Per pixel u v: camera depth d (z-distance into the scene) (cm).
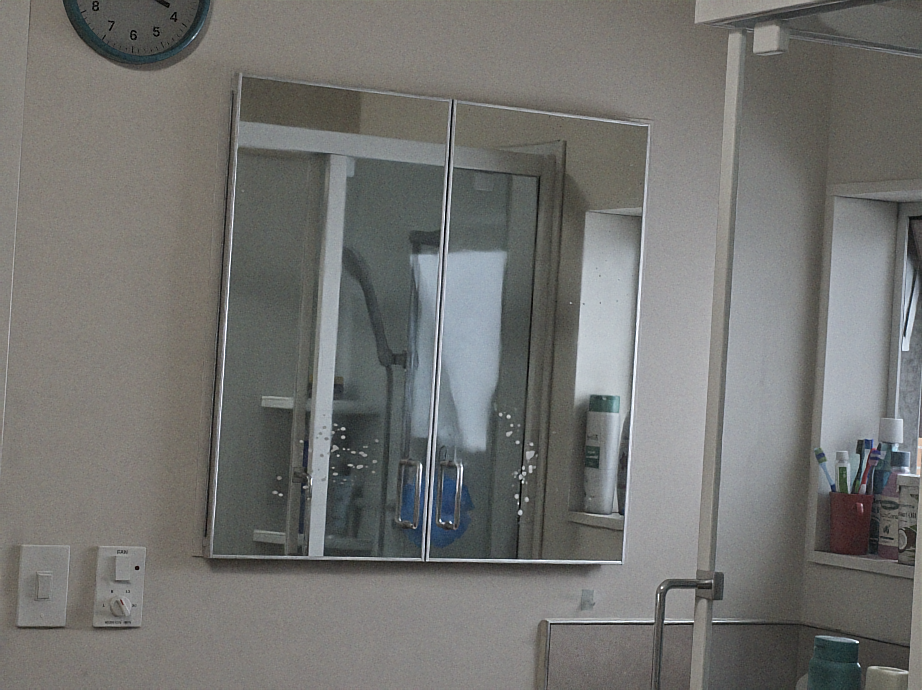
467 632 362.2
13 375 326.5
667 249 378.8
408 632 357.2
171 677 338.7
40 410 328.4
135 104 334.4
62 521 330.3
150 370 336.2
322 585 350.1
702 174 381.8
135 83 334.3
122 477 334.5
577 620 370.8
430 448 354.6
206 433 340.3
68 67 329.5
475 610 362.8
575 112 369.5
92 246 331.7
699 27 381.0
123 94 333.5
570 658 370.2
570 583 371.1
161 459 337.3
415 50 355.9
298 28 346.5
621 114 374.0
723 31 383.3
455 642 361.2
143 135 335.1
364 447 349.3
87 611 332.3
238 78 338.3
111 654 334.2
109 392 333.3
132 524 335.4
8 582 326.7
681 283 380.2
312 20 347.6
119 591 333.7
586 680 371.7
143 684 336.6
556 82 368.1
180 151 337.8
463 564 361.6
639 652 376.4
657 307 378.0
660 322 378.4
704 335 382.6
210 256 340.1
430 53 357.2
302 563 348.4
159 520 337.3
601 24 371.9
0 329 324.2
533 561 363.7
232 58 341.5
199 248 339.5
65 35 329.2
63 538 330.4
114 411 333.7
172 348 337.8
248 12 342.6
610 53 372.8
